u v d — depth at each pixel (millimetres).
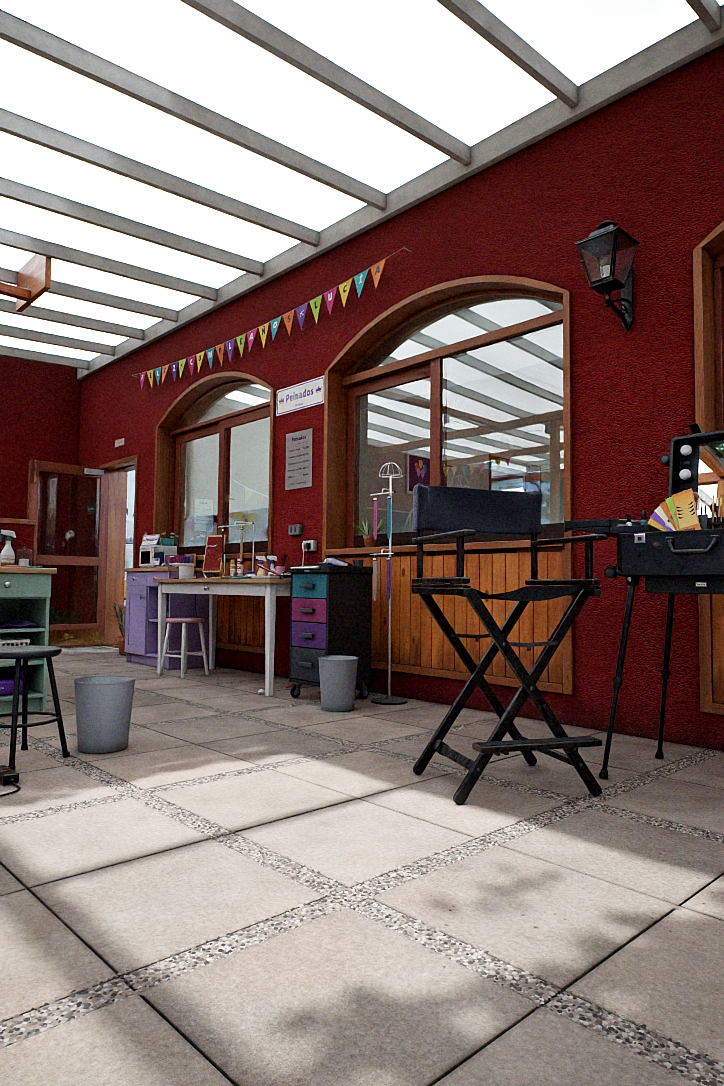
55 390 8585
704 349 3270
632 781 2633
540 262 3952
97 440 8342
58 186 4620
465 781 2330
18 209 4900
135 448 7591
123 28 3280
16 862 1807
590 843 1988
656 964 1350
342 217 5149
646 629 3417
